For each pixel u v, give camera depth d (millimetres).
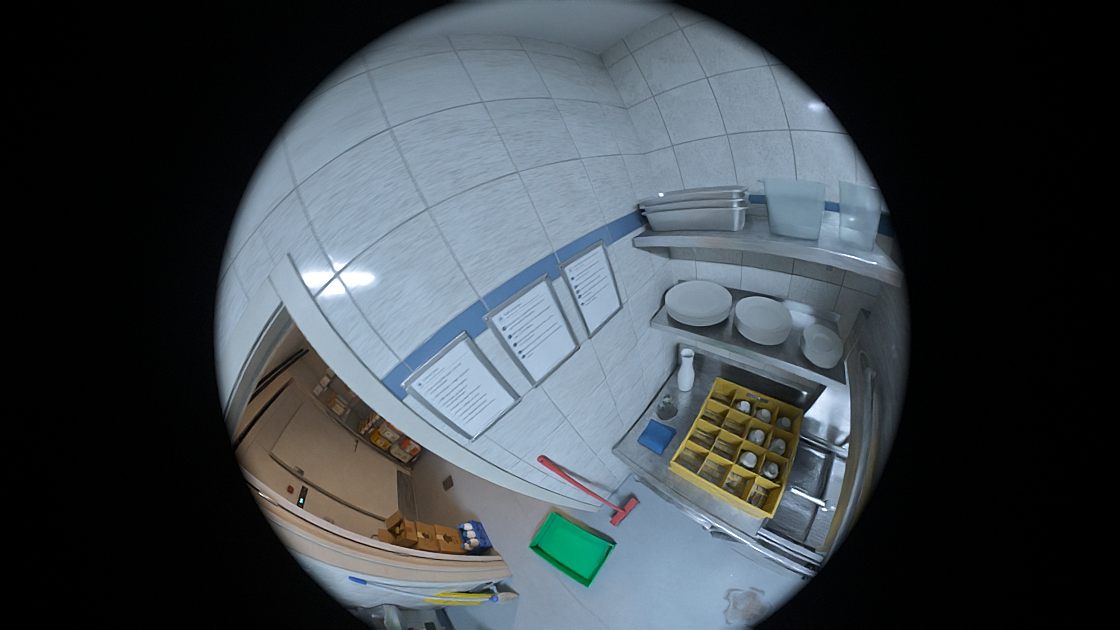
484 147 271
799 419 426
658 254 711
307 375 1206
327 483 715
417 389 325
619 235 552
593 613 518
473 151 263
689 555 674
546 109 298
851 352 204
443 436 375
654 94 319
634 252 615
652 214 489
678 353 1113
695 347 968
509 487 546
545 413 559
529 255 407
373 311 249
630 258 609
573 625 450
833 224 173
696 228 421
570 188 412
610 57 262
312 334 172
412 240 262
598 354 630
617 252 565
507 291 400
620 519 1051
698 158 409
